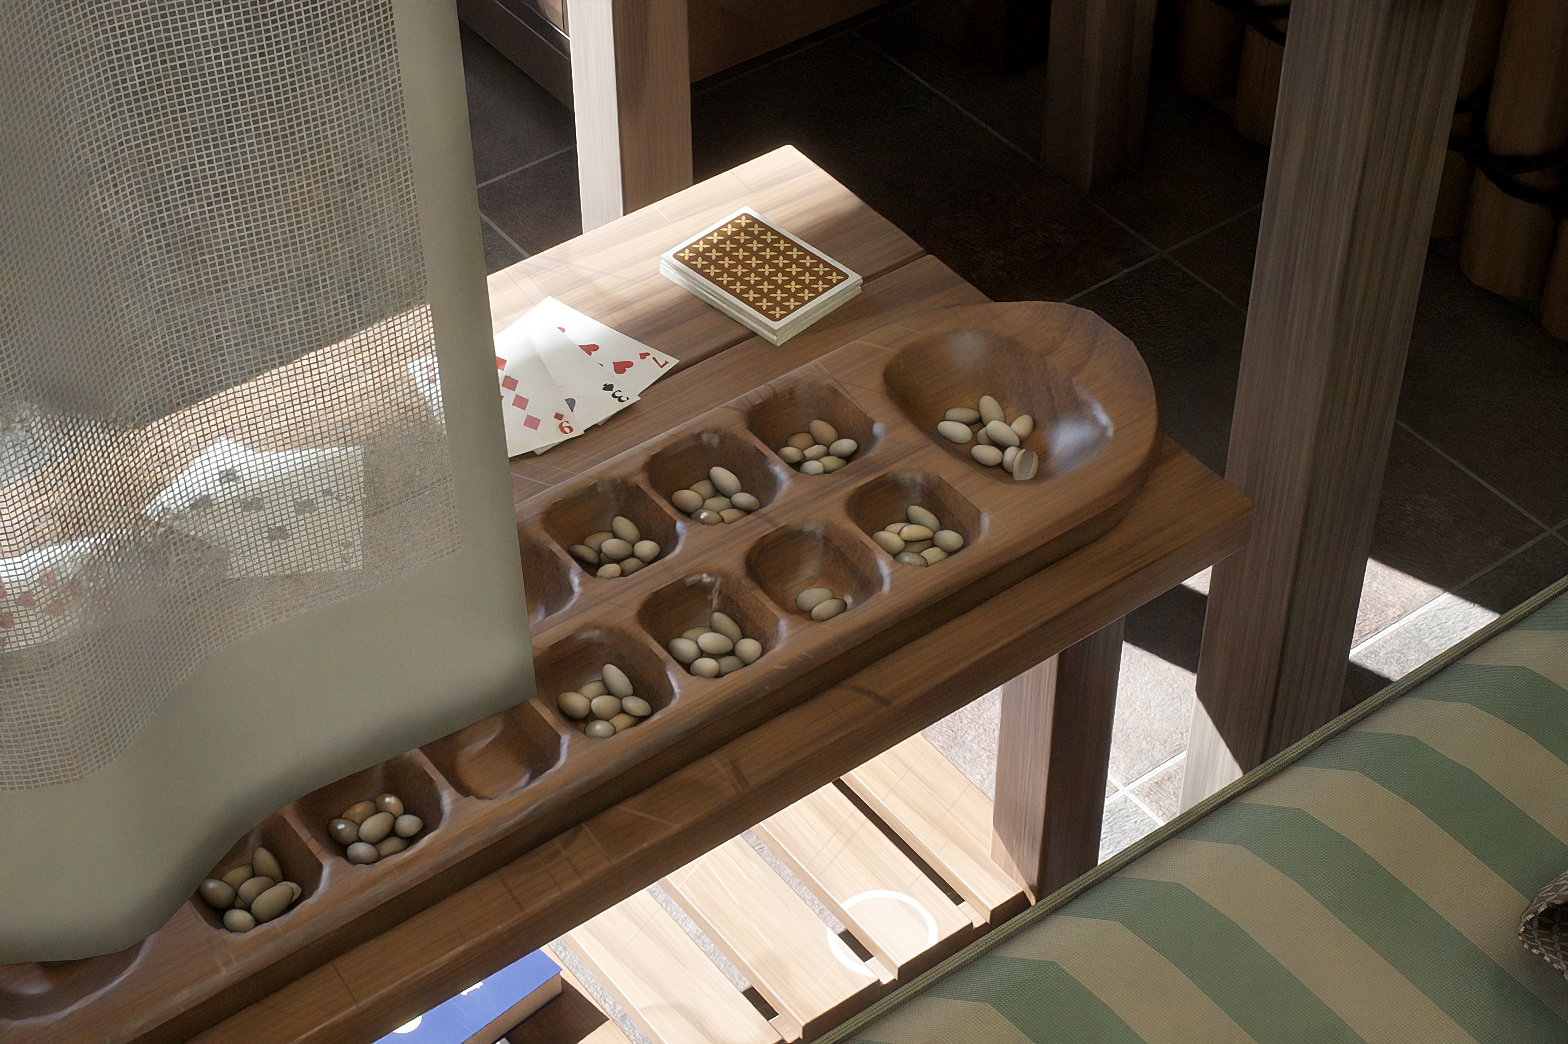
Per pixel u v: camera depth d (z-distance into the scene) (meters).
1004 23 2.306
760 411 1.329
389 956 1.134
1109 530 1.320
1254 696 1.517
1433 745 1.210
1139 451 1.302
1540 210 2.012
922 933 1.496
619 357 1.415
